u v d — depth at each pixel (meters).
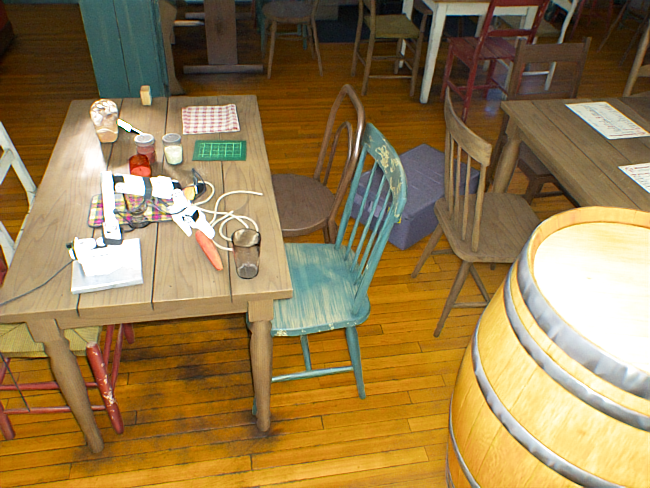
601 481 1.172
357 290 1.811
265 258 1.513
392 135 3.627
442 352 2.254
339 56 4.619
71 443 1.865
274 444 1.903
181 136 1.992
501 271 2.655
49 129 3.446
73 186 1.721
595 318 1.180
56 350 1.492
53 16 4.974
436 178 2.840
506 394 1.285
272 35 4.035
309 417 1.991
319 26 5.140
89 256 1.392
